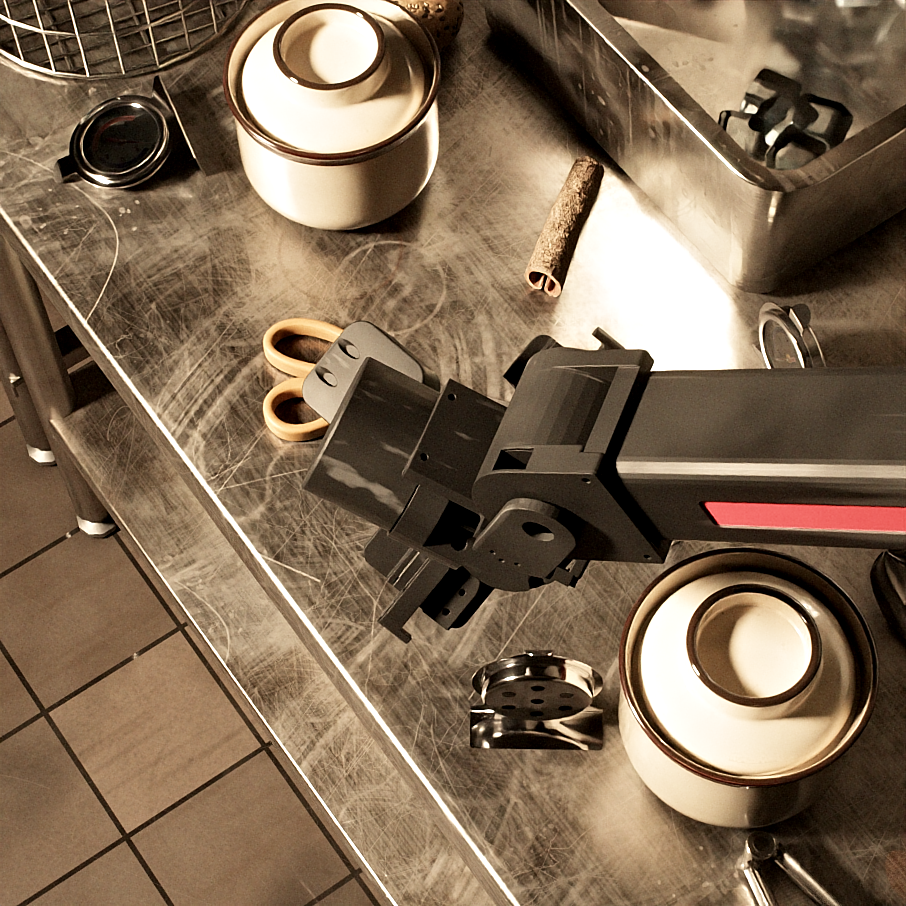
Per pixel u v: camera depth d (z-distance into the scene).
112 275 1.205
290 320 1.172
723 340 1.175
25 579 2.000
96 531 2.009
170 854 1.861
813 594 1.011
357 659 1.081
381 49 1.141
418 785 1.058
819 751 0.966
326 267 1.205
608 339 0.953
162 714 1.928
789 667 0.968
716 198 1.124
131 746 1.913
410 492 0.835
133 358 1.176
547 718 1.047
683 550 1.110
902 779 1.043
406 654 1.082
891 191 1.166
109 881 1.849
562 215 1.198
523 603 1.096
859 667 0.992
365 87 1.138
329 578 1.105
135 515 1.772
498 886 1.022
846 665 0.979
